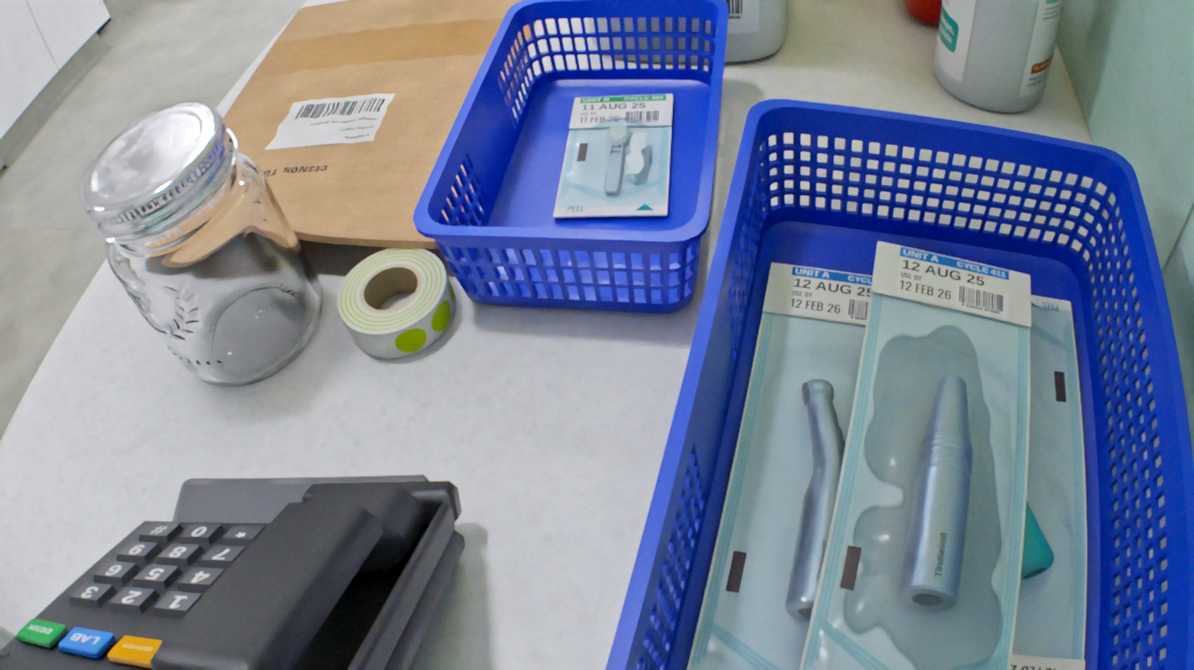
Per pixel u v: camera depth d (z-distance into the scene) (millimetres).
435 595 260
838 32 495
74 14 2380
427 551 257
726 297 296
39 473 354
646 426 334
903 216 367
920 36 486
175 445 356
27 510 341
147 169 293
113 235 291
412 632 237
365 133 477
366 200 425
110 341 405
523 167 440
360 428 350
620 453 327
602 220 407
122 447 359
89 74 2560
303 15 595
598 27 485
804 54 483
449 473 331
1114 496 265
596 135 445
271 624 183
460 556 307
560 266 345
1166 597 204
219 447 352
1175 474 219
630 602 218
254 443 351
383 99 498
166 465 349
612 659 209
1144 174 332
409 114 483
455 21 549
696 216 322
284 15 2503
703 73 461
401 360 370
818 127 345
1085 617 252
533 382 354
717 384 295
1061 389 312
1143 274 271
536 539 308
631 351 358
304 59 549
